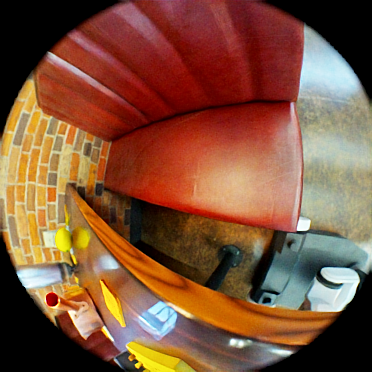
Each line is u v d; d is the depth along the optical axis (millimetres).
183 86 290
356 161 343
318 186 500
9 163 216
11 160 226
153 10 79
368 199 278
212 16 91
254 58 162
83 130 611
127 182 623
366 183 294
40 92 202
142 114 471
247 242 696
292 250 373
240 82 239
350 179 373
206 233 847
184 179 430
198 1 63
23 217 304
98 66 193
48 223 461
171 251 992
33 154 358
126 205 1058
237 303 60
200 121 418
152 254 1113
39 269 195
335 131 426
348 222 357
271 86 216
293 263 396
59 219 537
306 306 159
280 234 458
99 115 448
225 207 345
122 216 1022
